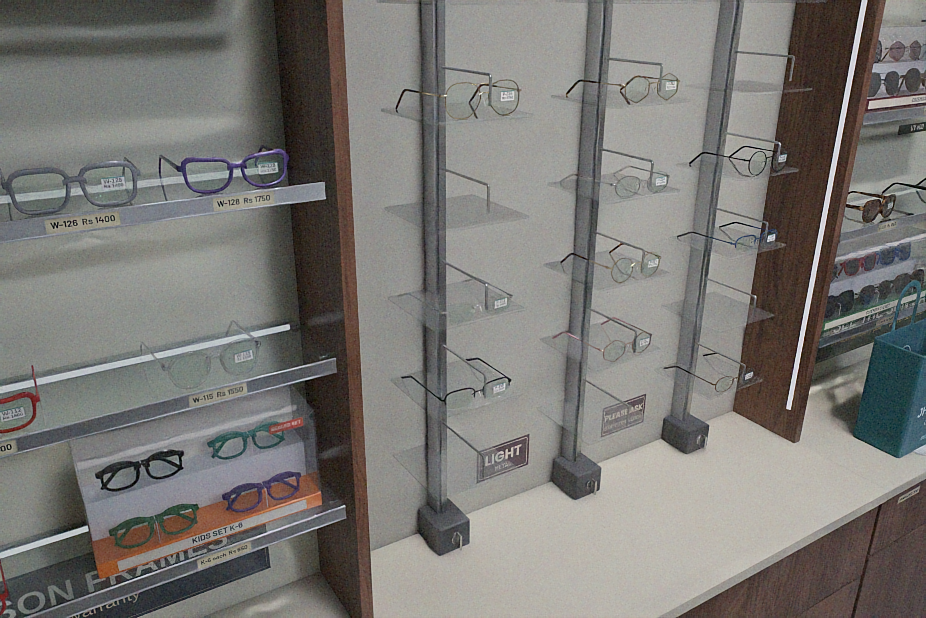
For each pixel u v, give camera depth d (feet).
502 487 5.314
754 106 5.424
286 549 4.511
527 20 4.217
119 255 3.485
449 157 4.236
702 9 4.870
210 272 3.733
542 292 4.925
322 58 3.148
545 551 4.877
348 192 3.327
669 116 5.018
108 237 3.435
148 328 3.661
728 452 5.933
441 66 3.871
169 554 3.546
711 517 5.200
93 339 3.543
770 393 6.145
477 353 4.801
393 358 4.473
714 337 6.047
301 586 4.581
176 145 3.462
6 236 2.710
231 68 3.480
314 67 3.236
